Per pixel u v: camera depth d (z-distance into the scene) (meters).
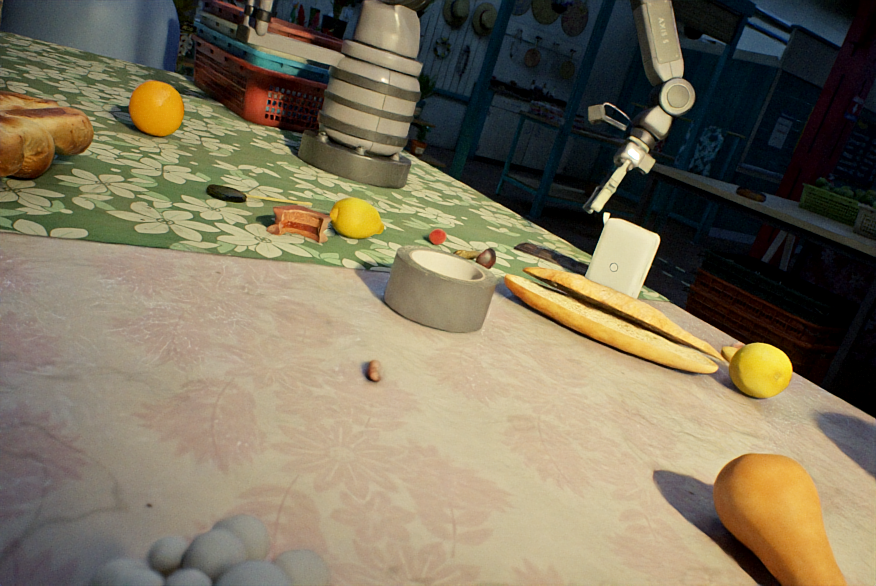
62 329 0.503
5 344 0.464
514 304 0.882
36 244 0.623
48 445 0.386
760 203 2.915
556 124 6.252
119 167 0.912
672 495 0.545
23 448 0.378
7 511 0.335
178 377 0.490
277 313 0.641
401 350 0.646
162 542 0.232
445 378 0.619
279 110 1.544
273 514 0.389
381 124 1.271
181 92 1.623
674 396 0.749
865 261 2.574
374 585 0.362
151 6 1.969
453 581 0.382
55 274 0.580
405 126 1.312
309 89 1.551
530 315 0.860
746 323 3.028
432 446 0.506
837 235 2.638
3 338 0.470
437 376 0.617
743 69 8.629
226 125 1.410
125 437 0.412
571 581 0.412
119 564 0.233
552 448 0.558
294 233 0.875
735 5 6.441
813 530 0.457
